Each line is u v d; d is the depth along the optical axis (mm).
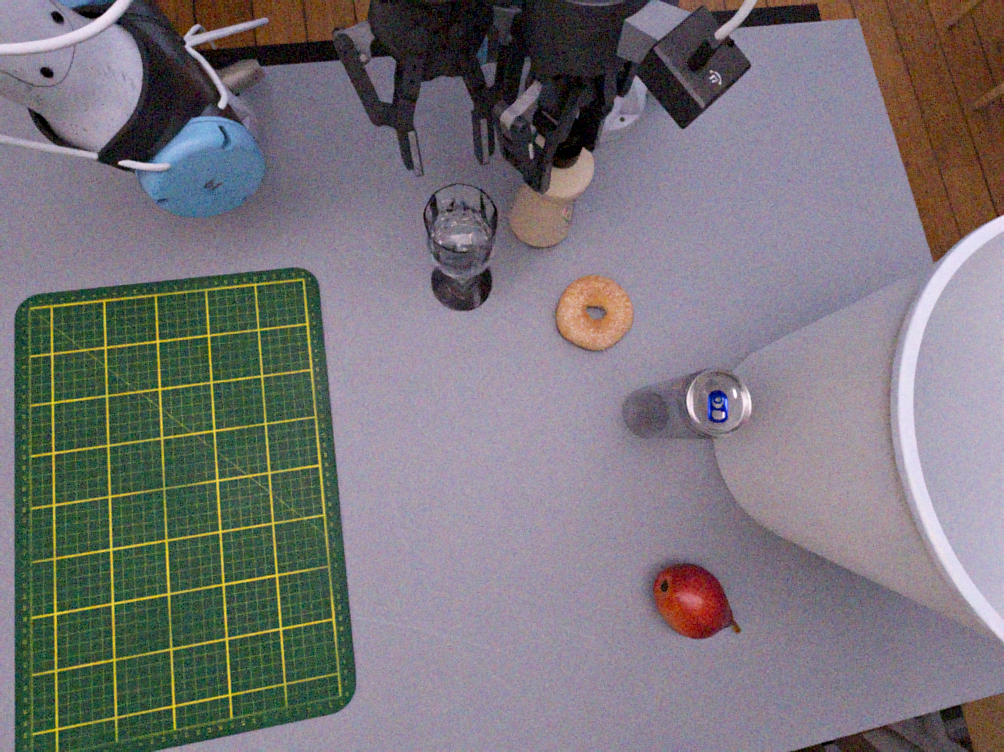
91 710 448
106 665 455
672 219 586
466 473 516
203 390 501
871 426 304
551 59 288
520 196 505
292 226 540
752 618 521
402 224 552
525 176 361
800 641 522
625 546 520
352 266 539
